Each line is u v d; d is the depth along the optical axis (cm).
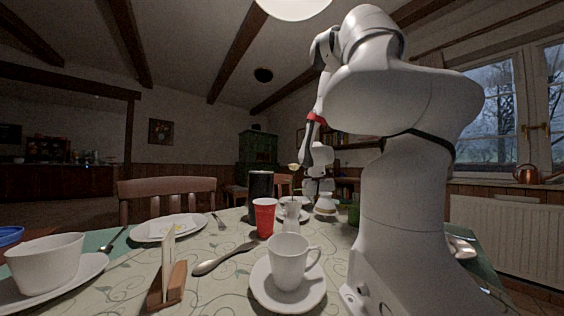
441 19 123.4
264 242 37.8
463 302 11.9
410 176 16.7
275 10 58.4
